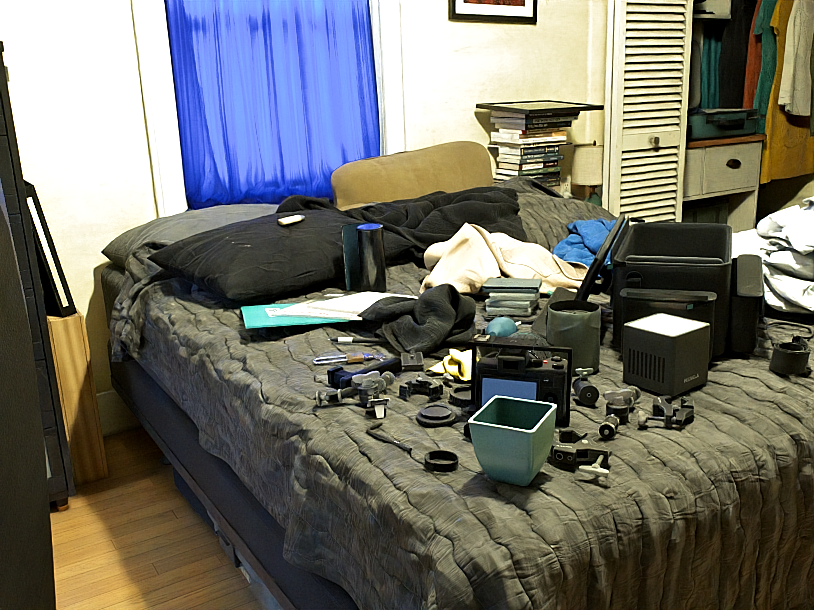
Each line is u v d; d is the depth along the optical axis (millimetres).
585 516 942
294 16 2729
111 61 2447
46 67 2355
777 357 1295
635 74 2954
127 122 2509
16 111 2336
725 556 1068
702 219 3998
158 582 1851
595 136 3534
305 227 2057
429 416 1180
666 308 1349
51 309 2463
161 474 2378
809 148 4255
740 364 1377
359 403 1267
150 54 2489
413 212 2302
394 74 2967
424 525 948
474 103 3208
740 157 3892
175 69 2543
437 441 1128
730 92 4217
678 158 3153
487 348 1453
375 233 1886
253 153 2722
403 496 1002
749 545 1094
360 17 2866
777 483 1112
